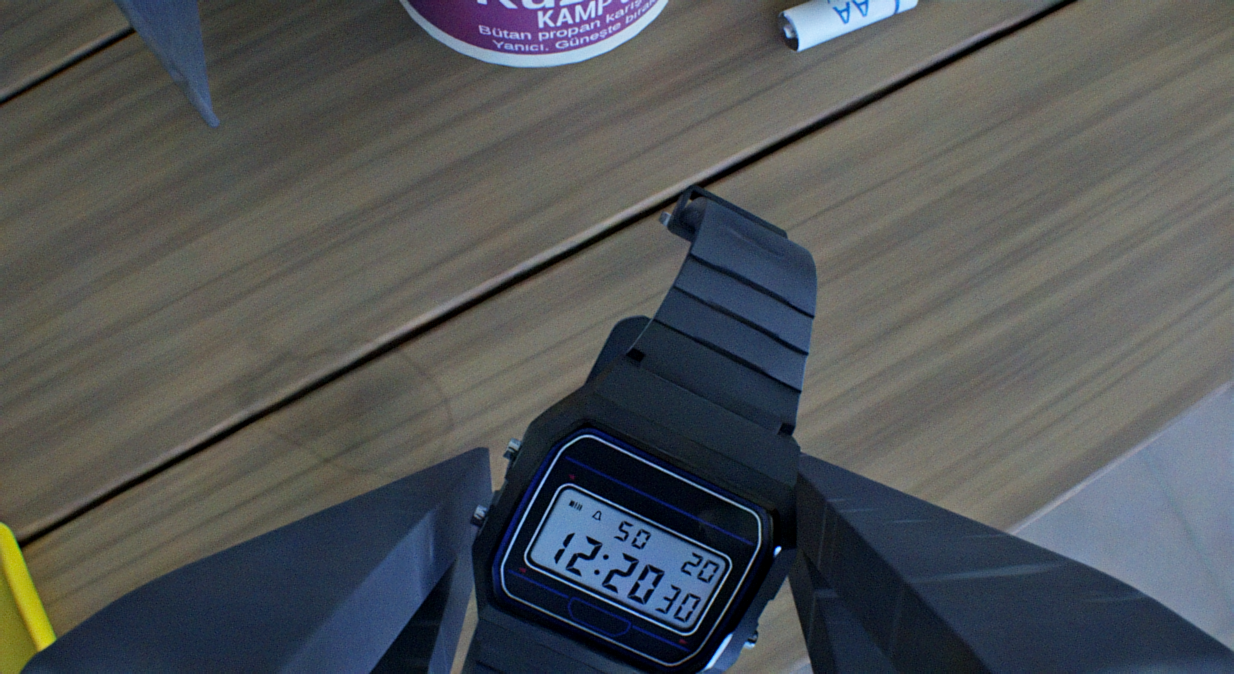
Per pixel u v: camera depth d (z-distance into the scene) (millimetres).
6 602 302
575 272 337
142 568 310
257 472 318
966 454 328
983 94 358
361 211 339
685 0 362
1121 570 1193
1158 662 72
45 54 350
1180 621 78
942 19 365
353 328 330
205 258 334
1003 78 360
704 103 353
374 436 322
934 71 370
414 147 345
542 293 335
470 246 338
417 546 110
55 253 332
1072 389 334
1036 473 327
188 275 332
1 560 295
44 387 322
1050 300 341
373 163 344
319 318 331
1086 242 347
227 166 342
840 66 358
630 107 352
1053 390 334
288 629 81
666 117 351
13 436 317
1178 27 369
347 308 332
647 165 347
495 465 322
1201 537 1205
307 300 332
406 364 328
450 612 125
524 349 331
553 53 344
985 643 78
